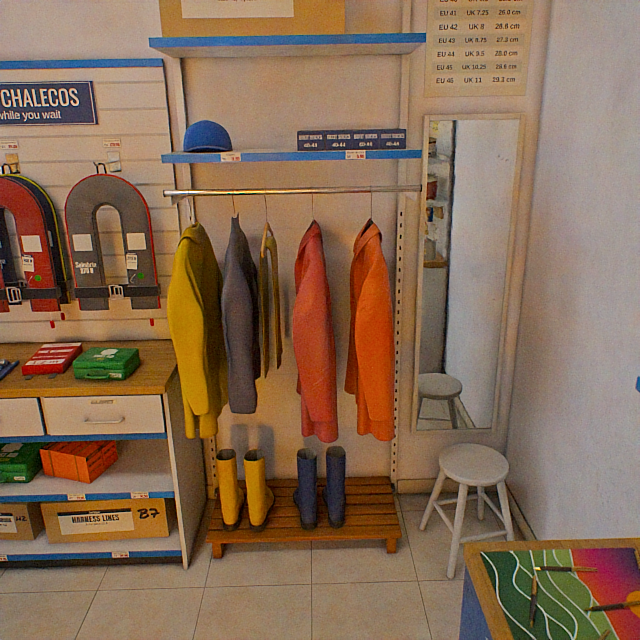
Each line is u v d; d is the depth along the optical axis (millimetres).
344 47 1994
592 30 1890
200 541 2612
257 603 2268
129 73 2224
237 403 2109
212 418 2177
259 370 2417
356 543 2581
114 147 2314
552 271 2249
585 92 1947
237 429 2791
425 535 2623
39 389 2128
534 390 2462
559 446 2222
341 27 1907
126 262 2291
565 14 2084
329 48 2013
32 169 2336
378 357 1996
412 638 2101
